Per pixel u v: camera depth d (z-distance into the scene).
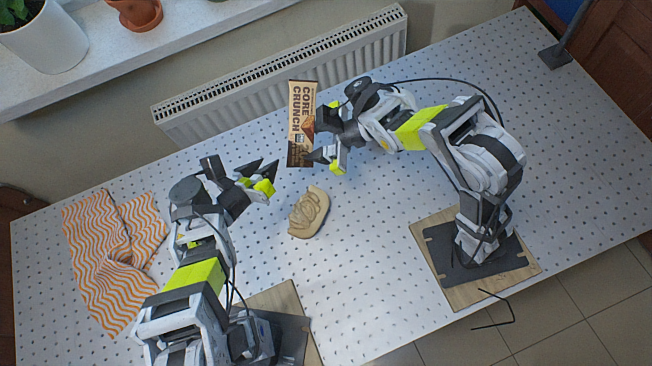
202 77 1.171
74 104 1.068
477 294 0.762
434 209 0.858
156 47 0.932
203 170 0.667
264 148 0.972
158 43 0.935
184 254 0.611
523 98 0.943
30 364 0.825
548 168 0.865
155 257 0.889
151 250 0.882
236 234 0.888
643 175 0.834
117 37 0.960
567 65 0.966
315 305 0.805
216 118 1.201
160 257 0.888
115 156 1.307
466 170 0.510
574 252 0.788
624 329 1.380
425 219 0.835
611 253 1.486
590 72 1.285
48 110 1.050
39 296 0.884
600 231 0.798
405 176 0.897
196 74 1.152
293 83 0.786
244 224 0.896
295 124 0.803
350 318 0.787
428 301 0.782
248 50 1.156
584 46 1.261
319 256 0.845
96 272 0.853
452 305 0.759
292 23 1.138
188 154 0.991
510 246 0.783
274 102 1.258
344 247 0.847
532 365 1.368
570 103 0.924
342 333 0.788
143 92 1.129
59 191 1.341
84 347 0.826
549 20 1.361
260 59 1.205
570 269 1.480
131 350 0.812
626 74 1.162
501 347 1.401
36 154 1.162
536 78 0.963
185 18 0.959
